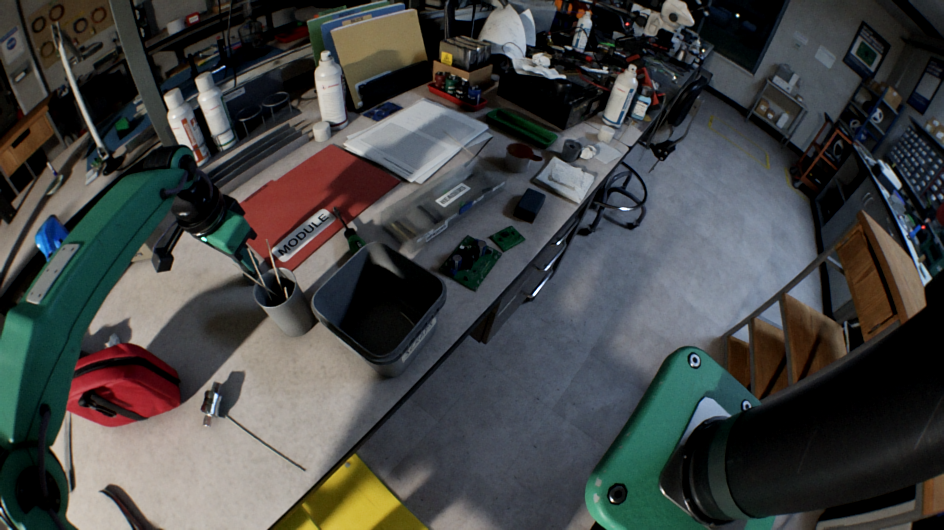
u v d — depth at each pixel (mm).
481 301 528
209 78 542
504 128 816
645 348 1409
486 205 651
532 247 603
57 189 548
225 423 360
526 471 1071
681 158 2453
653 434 73
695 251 1819
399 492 982
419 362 459
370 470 1005
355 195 625
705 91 3874
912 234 1003
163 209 239
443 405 1188
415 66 871
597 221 1658
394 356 355
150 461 291
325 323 366
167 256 309
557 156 780
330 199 613
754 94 3420
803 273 988
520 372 1296
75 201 536
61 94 1086
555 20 1587
